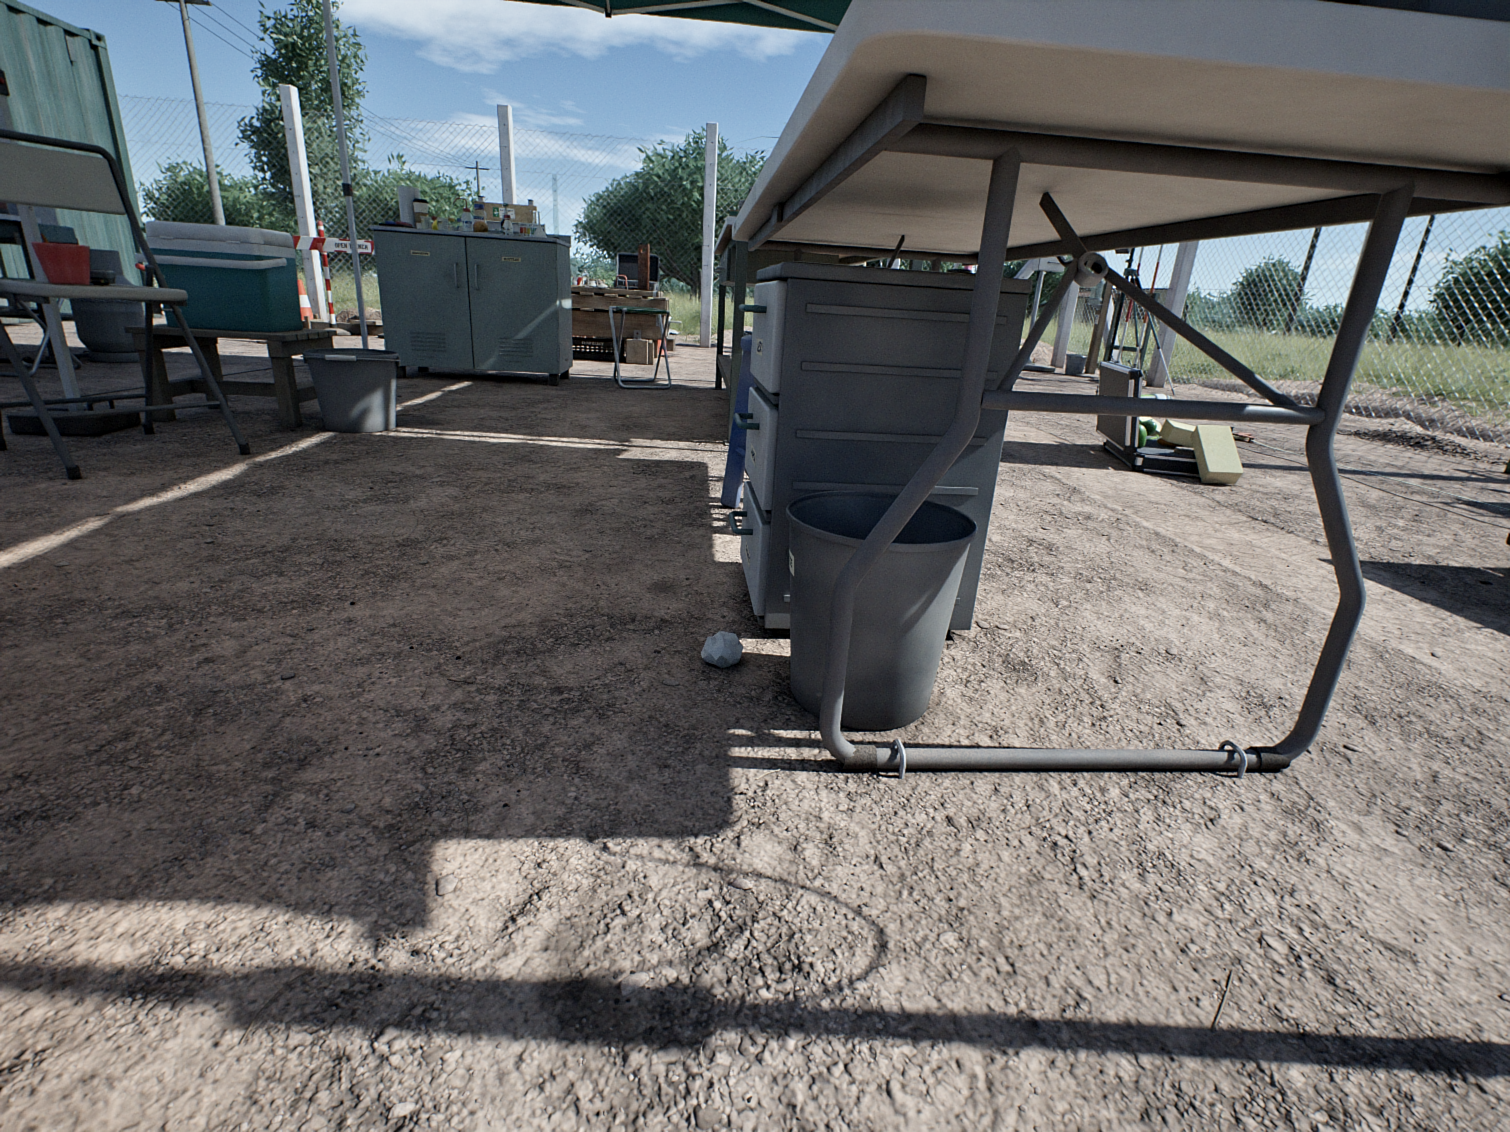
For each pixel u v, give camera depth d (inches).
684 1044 21.42
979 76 21.09
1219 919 27.21
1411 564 72.36
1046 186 37.89
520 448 98.53
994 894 27.76
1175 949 25.77
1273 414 30.22
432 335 156.25
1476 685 47.38
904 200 45.88
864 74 21.57
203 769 31.85
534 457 93.75
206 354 109.50
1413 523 88.81
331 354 104.99
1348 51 19.06
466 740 35.04
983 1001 23.36
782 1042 21.66
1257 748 36.53
